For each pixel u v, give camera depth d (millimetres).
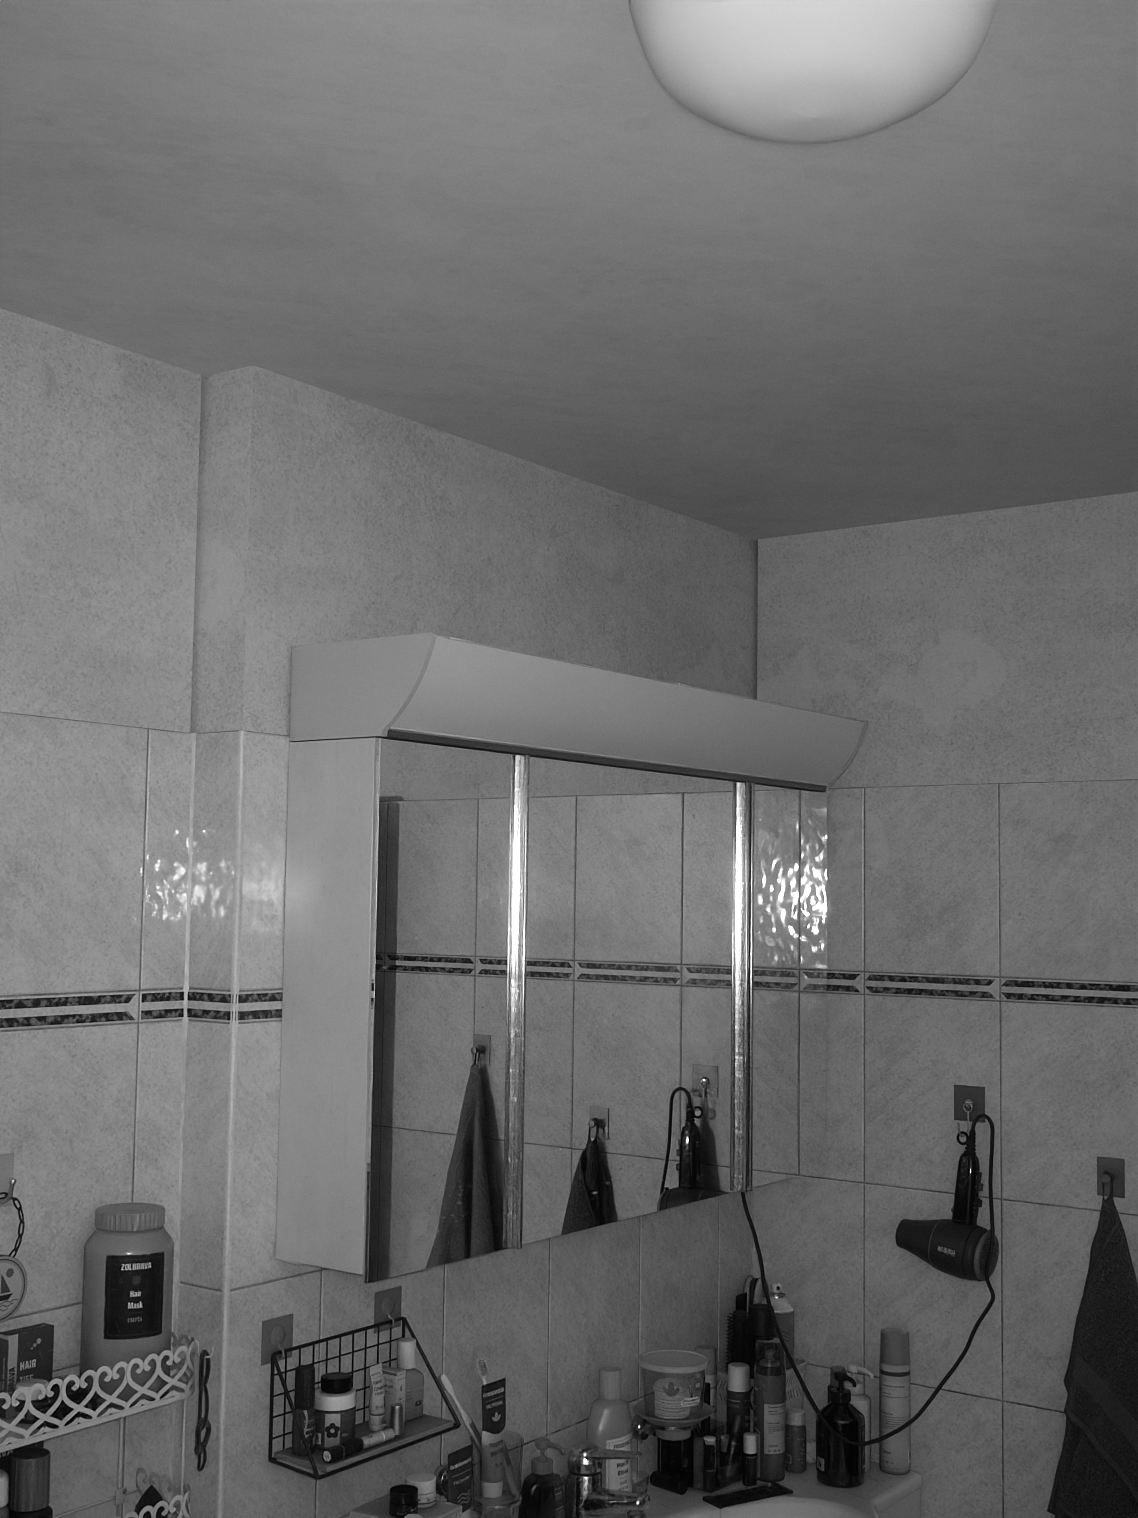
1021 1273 2885
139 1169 2162
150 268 1914
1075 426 2490
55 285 1972
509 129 1555
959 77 1261
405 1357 2343
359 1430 2289
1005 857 2955
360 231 1798
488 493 2647
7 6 1351
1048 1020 2890
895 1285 3014
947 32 1194
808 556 3230
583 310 2030
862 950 3098
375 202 1723
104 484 2167
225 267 1907
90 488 2149
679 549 3084
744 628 3260
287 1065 2231
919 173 1636
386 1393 2311
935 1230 2900
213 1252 2169
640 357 2203
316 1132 2193
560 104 1505
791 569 3249
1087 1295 2761
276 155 1617
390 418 2471
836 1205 3091
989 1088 2941
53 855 2075
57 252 1870
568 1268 2727
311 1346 2268
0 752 2020
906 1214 3012
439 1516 2215
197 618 2285
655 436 2576
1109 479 2796
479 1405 2539
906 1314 2999
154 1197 2180
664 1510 2740
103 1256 2019
